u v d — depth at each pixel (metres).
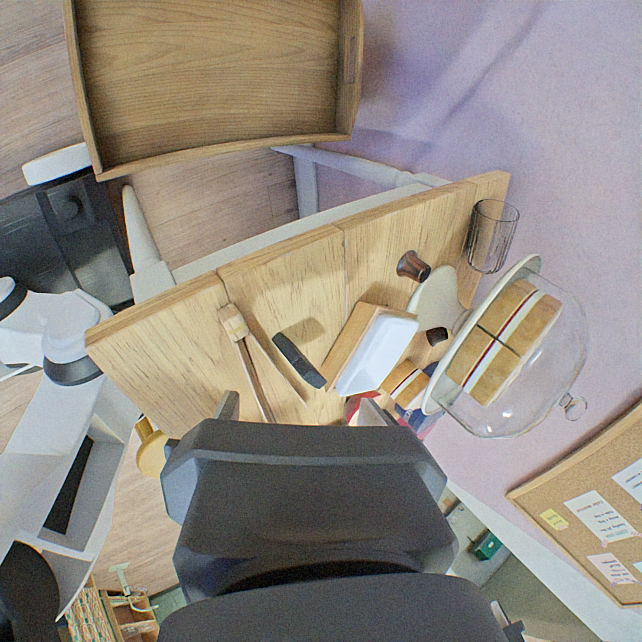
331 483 0.091
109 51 0.240
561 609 1.094
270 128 0.428
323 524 0.073
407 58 0.447
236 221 0.973
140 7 0.223
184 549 0.059
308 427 0.120
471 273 0.503
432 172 0.553
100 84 0.259
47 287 0.570
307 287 0.279
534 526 0.675
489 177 0.376
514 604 1.620
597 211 0.317
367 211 0.294
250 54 0.337
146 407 0.244
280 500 0.081
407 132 0.550
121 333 0.193
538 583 1.625
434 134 0.501
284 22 0.327
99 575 1.871
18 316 0.410
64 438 0.252
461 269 0.465
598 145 0.272
